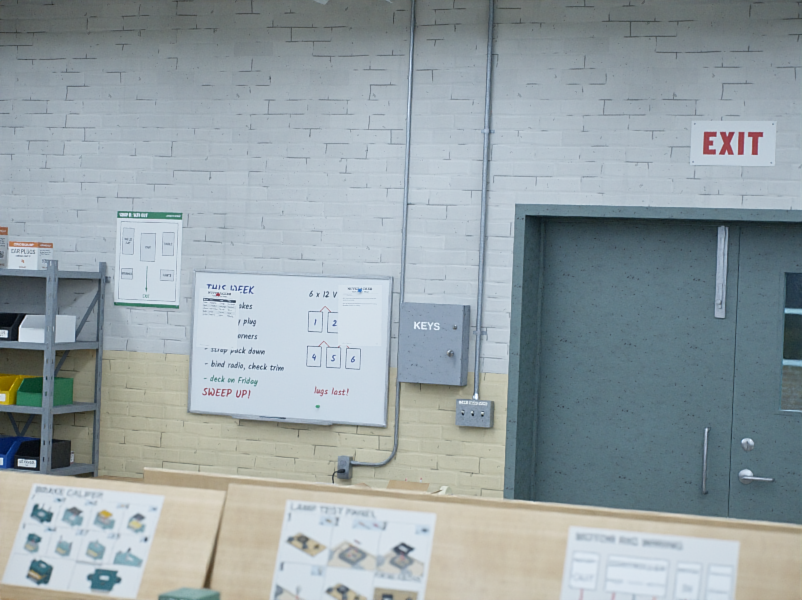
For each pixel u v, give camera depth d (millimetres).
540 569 4382
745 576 4202
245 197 8381
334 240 8208
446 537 4493
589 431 8033
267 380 8316
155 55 8563
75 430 8729
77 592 4738
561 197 7800
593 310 8027
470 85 7959
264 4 8345
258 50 8356
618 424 7982
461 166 7975
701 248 7842
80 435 8718
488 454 7925
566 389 8073
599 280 8016
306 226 8262
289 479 8293
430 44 8031
